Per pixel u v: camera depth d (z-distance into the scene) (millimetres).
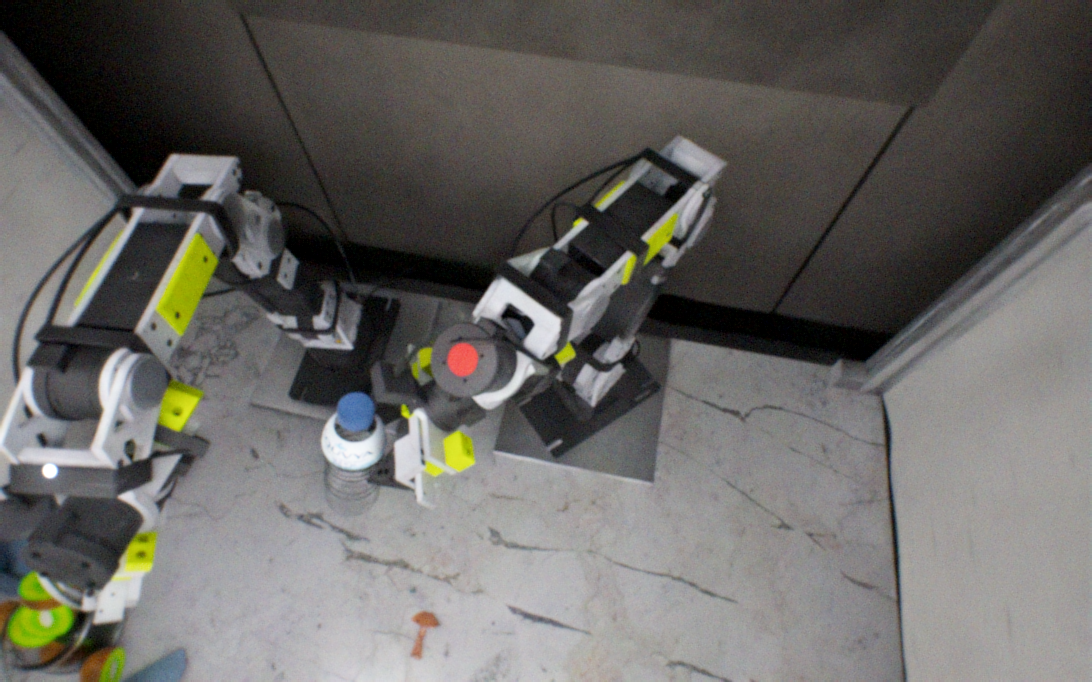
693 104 1216
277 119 1524
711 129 1260
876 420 934
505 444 904
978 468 705
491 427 931
